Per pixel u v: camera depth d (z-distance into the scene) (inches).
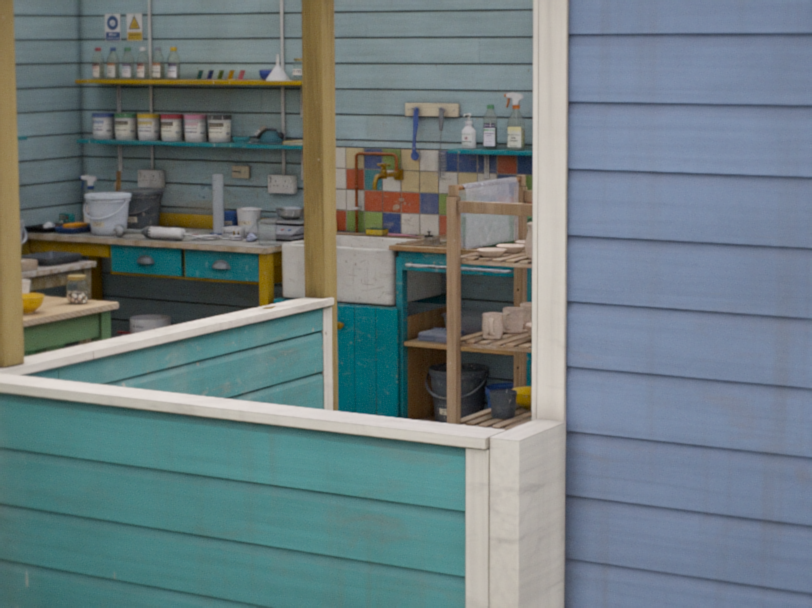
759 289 128.78
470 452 132.50
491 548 132.70
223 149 370.55
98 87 384.46
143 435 147.27
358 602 138.94
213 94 370.19
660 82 130.60
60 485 152.23
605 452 136.12
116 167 384.48
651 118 131.26
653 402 133.75
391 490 136.32
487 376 329.53
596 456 136.52
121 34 379.82
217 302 375.70
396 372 329.49
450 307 286.26
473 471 132.56
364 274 331.36
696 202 130.33
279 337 209.53
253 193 368.20
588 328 135.62
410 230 351.42
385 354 330.19
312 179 215.81
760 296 128.80
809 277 126.89
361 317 331.77
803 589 129.74
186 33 371.72
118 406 148.48
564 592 139.16
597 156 133.66
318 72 213.69
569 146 134.66
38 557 154.38
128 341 186.71
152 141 369.33
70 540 152.40
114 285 388.40
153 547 148.12
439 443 133.28
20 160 372.49
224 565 144.79
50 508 153.07
